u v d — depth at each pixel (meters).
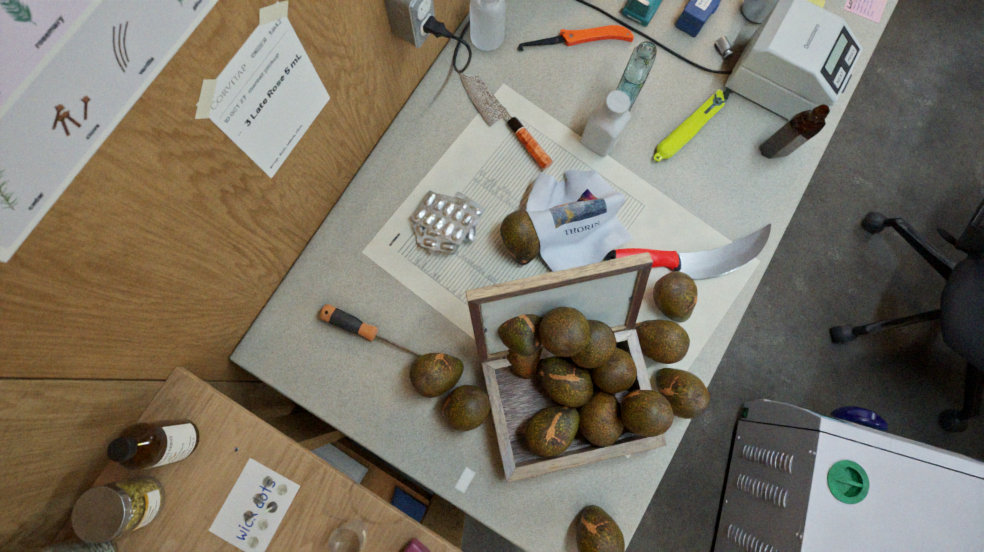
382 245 1.000
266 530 0.764
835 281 1.765
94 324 0.610
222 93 0.599
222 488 0.777
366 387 0.945
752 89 1.034
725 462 1.643
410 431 0.929
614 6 1.111
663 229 1.009
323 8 0.681
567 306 0.821
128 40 0.463
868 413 1.431
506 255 0.997
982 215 1.396
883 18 1.109
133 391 0.749
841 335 1.679
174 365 0.810
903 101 1.906
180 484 0.778
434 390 0.875
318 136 0.836
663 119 1.057
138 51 0.477
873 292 1.758
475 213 1.006
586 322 0.772
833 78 0.945
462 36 1.089
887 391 1.690
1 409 0.552
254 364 0.952
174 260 0.679
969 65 1.938
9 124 0.410
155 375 0.778
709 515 1.610
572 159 1.038
